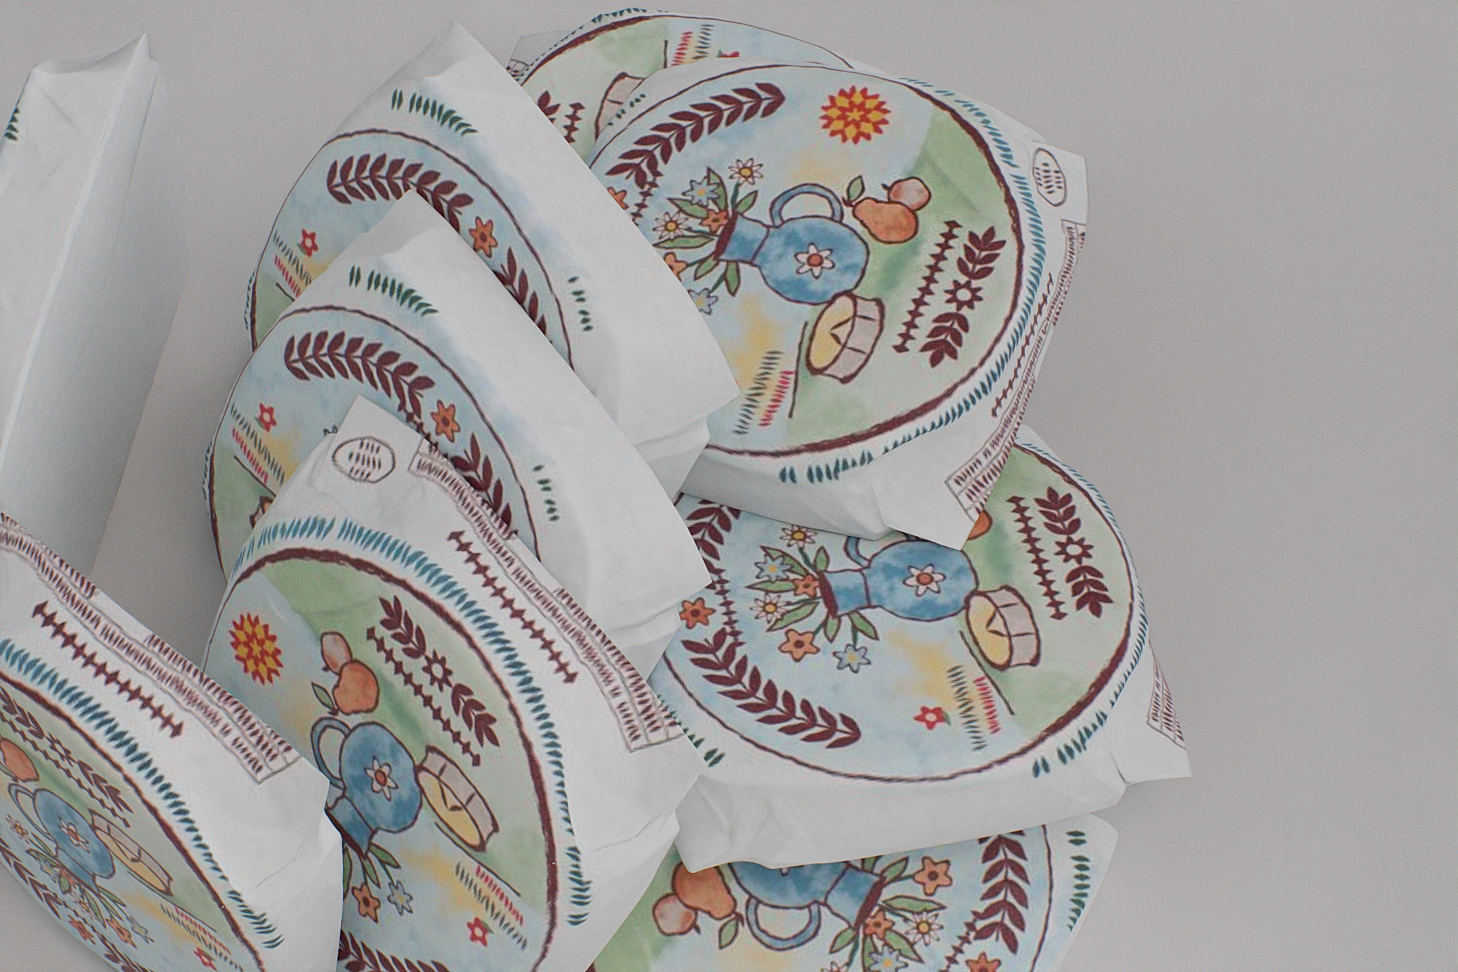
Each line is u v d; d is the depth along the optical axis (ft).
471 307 1.994
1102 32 2.508
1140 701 2.088
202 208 2.430
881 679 2.040
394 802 1.980
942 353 2.106
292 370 2.068
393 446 1.994
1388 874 2.201
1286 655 2.275
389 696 1.952
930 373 2.098
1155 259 2.417
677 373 2.011
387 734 1.965
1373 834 2.215
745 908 2.096
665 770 1.897
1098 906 2.191
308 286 2.048
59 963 2.165
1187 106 2.478
